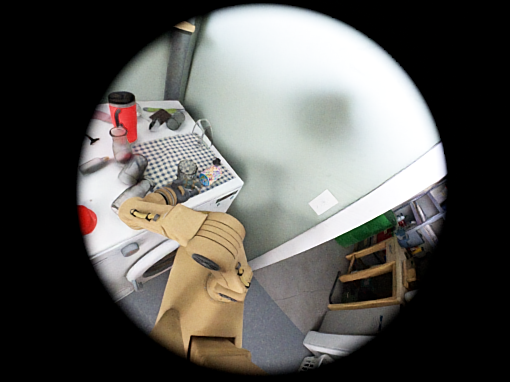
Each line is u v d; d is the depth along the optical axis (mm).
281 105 570
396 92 329
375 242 2033
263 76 567
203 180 565
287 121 580
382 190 432
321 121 498
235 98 702
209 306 419
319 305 1506
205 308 411
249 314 1160
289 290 1466
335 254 2127
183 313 373
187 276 442
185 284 425
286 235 813
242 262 267
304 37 414
